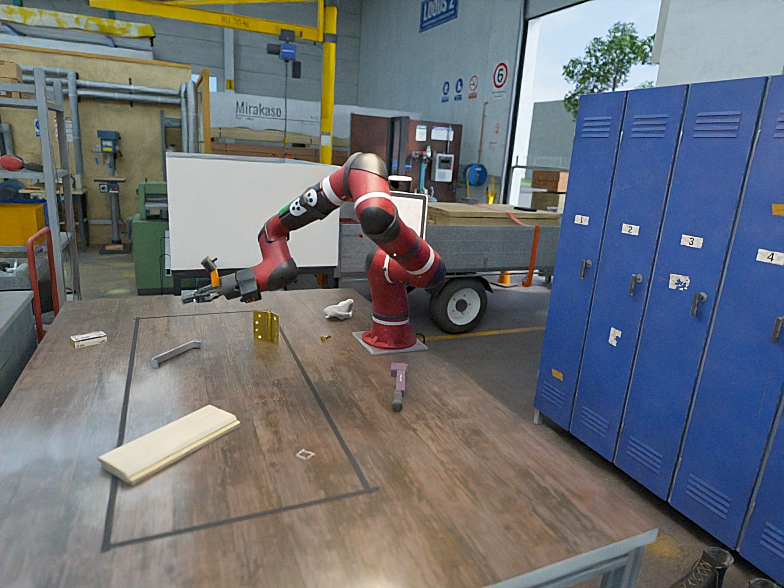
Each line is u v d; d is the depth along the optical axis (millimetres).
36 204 2794
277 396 1456
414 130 8282
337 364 1704
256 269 1536
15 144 6211
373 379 1610
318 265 3159
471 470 1170
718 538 1925
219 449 1183
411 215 1755
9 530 894
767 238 1721
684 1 2471
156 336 1835
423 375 1665
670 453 2104
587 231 2471
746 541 1828
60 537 888
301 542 919
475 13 8803
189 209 2774
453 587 844
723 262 1868
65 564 832
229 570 847
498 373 3597
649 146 2129
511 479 1147
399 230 1371
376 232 1349
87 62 6287
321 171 3011
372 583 841
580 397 2564
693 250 1971
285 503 1018
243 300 1560
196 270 2880
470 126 9120
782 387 1700
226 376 1559
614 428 2372
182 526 936
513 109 7929
